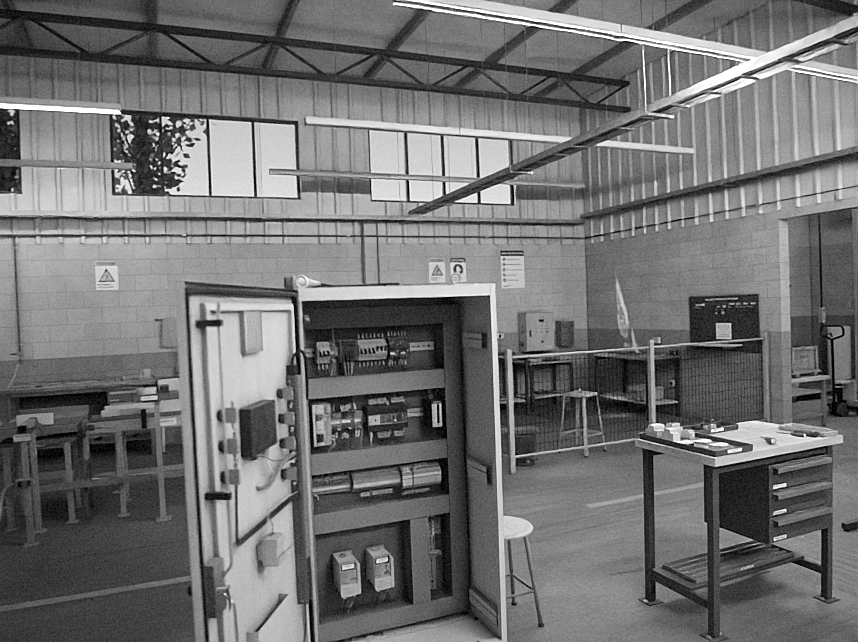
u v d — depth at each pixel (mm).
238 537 1726
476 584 2854
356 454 2682
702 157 8252
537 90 10051
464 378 2872
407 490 2781
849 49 6358
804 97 6863
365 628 2705
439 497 2829
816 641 2889
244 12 7038
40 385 7205
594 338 10562
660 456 6606
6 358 7531
